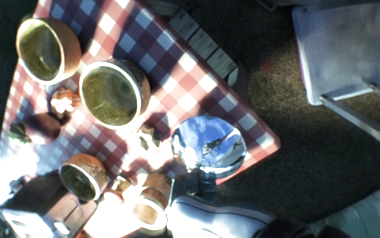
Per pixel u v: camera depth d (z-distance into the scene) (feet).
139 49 1.206
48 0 1.198
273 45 3.589
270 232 0.441
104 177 1.615
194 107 1.287
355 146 4.012
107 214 2.114
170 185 1.572
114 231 2.251
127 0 1.092
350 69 3.012
